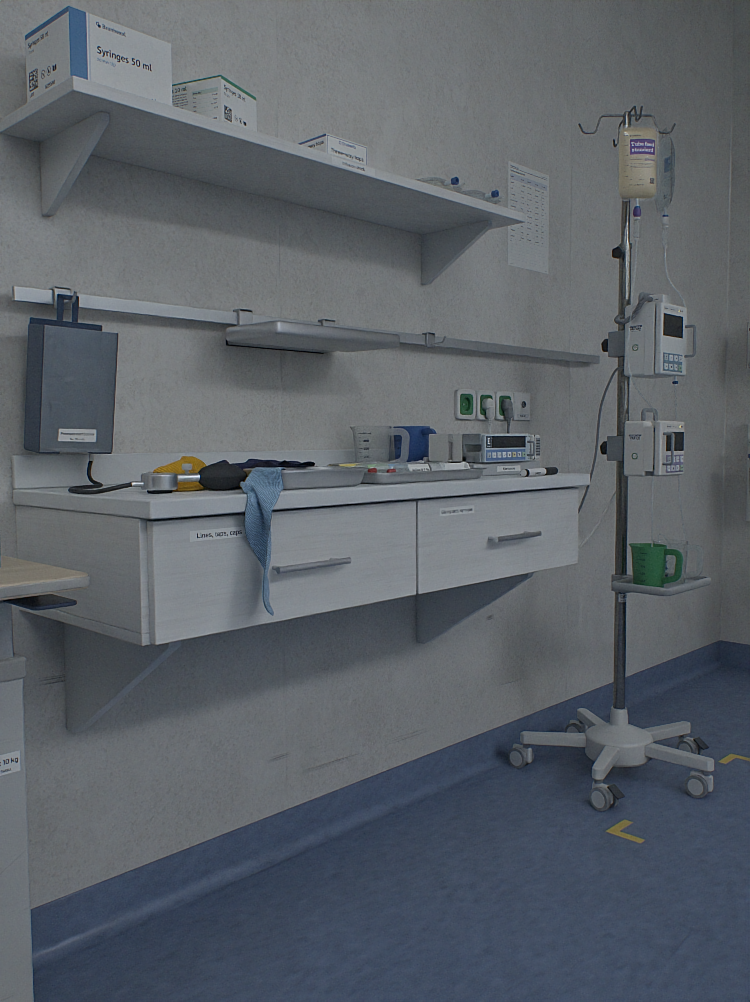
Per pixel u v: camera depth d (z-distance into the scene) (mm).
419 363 2350
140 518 1303
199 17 1821
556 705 2898
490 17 2497
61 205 1630
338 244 2124
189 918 1801
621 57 3009
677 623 3505
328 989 1566
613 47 2970
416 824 2234
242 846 1995
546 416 2786
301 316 2052
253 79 1925
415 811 2312
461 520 1810
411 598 2370
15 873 1306
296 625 2084
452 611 2295
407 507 1691
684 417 3467
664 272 3296
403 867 2010
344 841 2142
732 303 3684
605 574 3089
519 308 2658
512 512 1935
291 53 1996
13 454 1588
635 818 2262
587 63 2861
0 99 1543
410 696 2385
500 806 2340
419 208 2066
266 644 2022
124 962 1651
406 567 1697
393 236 2258
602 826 2216
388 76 2219
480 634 2593
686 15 3328
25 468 1590
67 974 1615
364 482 1689
